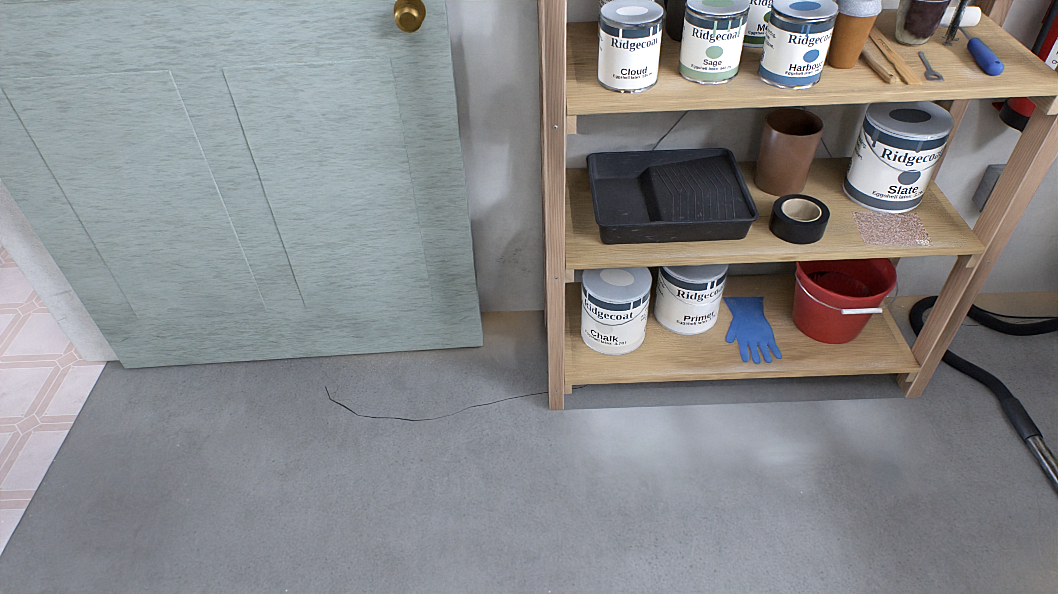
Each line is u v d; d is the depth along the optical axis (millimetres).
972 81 1229
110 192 1545
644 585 1471
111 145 1467
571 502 1616
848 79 1249
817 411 1779
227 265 1704
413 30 1293
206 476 1698
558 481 1657
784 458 1682
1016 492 1598
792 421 1759
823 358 1747
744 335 1804
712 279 1691
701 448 1710
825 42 1183
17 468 1730
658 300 1819
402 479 1674
